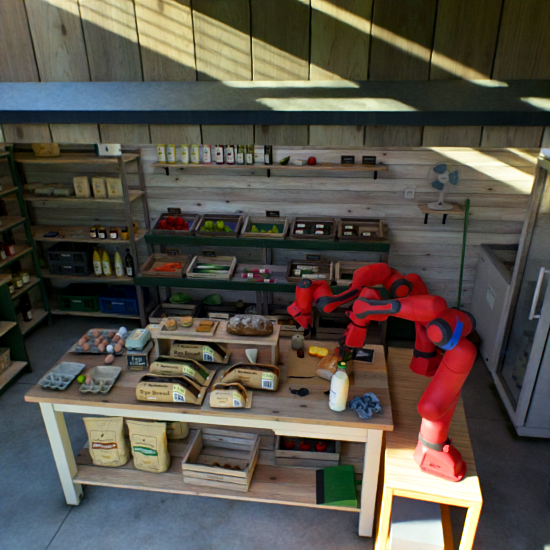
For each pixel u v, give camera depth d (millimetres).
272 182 4314
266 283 3940
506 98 1096
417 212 4259
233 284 3987
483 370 3959
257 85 1207
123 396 2396
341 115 1133
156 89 1227
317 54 1177
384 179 4175
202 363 2657
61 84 1277
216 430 2849
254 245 4190
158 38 1209
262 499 2567
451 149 4000
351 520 2663
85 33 1226
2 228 3974
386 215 4307
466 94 1118
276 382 2401
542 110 1057
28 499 2811
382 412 2261
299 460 2748
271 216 4324
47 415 2497
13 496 2832
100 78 1268
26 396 2406
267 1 1143
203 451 2876
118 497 2819
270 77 1213
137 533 2600
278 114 1150
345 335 2257
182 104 1172
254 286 3971
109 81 1269
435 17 1125
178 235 4247
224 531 2607
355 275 2361
